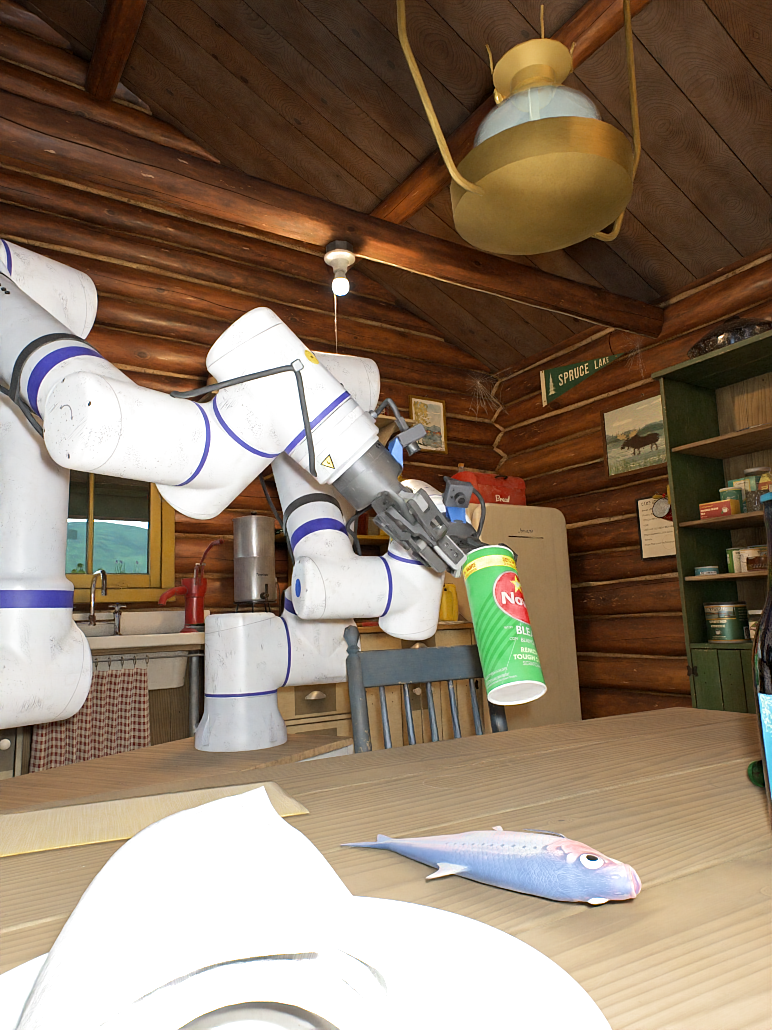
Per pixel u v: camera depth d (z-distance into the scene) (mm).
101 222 3404
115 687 2474
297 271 3942
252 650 1541
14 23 3326
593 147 593
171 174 2261
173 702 3196
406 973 302
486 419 4564
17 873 536
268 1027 178
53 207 3289
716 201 3051
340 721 2968
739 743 945
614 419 3766
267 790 744
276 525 3620
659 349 3585
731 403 3214
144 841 259
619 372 3779
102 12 3214
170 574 3268
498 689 784
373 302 4167
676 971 352
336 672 1626
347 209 2625
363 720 1439
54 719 1130
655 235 3293
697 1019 312
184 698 3224
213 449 799
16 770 2327
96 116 3450
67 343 799
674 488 3019
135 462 737
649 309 3516
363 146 3372
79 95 3402
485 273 2957
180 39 3198
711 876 475
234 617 1543
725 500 2913
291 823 631
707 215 3121
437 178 3200
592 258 3524
